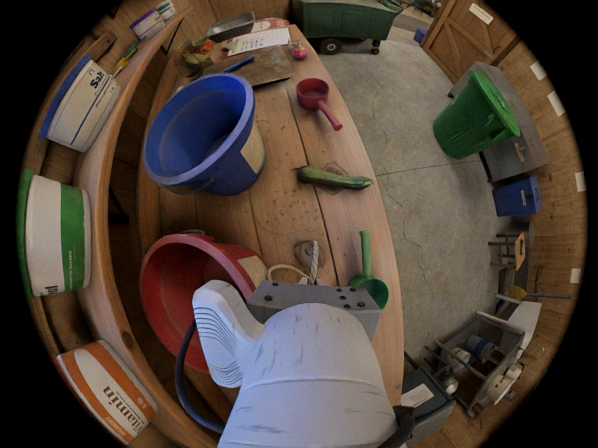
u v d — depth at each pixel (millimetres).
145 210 339
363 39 1428
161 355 245
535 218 736
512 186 891
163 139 255
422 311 1204
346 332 69
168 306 243
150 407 63
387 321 367
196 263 341
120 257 240
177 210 405
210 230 397
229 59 416
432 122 1342
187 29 425
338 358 52
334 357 52
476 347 802
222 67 413
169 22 152
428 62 1440
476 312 1143
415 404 515
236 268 192
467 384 597
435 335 1170
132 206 306
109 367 55
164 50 317
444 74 1419
